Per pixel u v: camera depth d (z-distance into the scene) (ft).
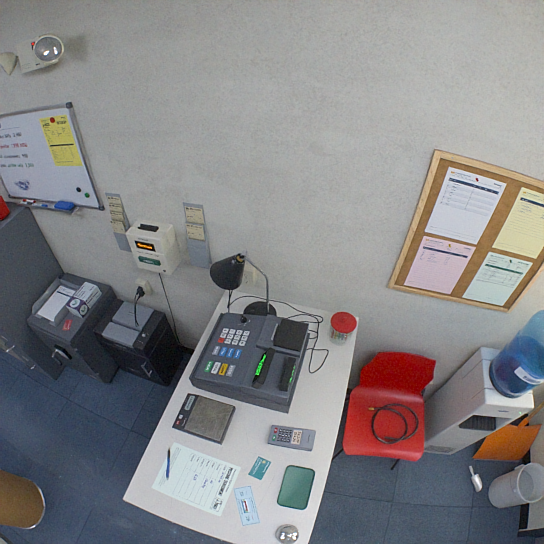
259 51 2.700
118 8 2.541
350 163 3.341
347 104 2.876
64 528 4.567
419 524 4.861
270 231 4.383
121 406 6.936
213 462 3.516
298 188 3.772
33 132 4.121
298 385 4.304
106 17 2.637
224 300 5.394
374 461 6.040
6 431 5.997
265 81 2.927
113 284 6.740
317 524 5.103
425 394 6.424
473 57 2.105
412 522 4.920
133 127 3.723
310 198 3.824
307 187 3.726
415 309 4.635
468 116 2.530
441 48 2.166
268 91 3.000
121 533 4.742
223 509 3.083
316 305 5.227
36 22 2.710
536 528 3.686
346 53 2.501
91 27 2.747
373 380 5.715
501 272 3.607
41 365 6.693
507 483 4.572
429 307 4.517
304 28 2.423
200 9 2.466
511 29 1.749
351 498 5.473
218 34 2.645
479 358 4.512
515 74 2.037
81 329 6.019
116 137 3.900
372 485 5.645
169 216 4.721
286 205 4.000
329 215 3.920
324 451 3.619
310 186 3.704
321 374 4.420
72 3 2.503
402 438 5.005
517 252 3.318
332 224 4.004
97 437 6.302
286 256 4.634
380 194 3.497
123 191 4.606
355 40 2.382
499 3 1.621
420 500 5.261
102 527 4.770
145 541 4.688
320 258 4.473
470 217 3.255
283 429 3.736
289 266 4.762
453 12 1.873
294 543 2.775
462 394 4.727
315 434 3.663
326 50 2.532
